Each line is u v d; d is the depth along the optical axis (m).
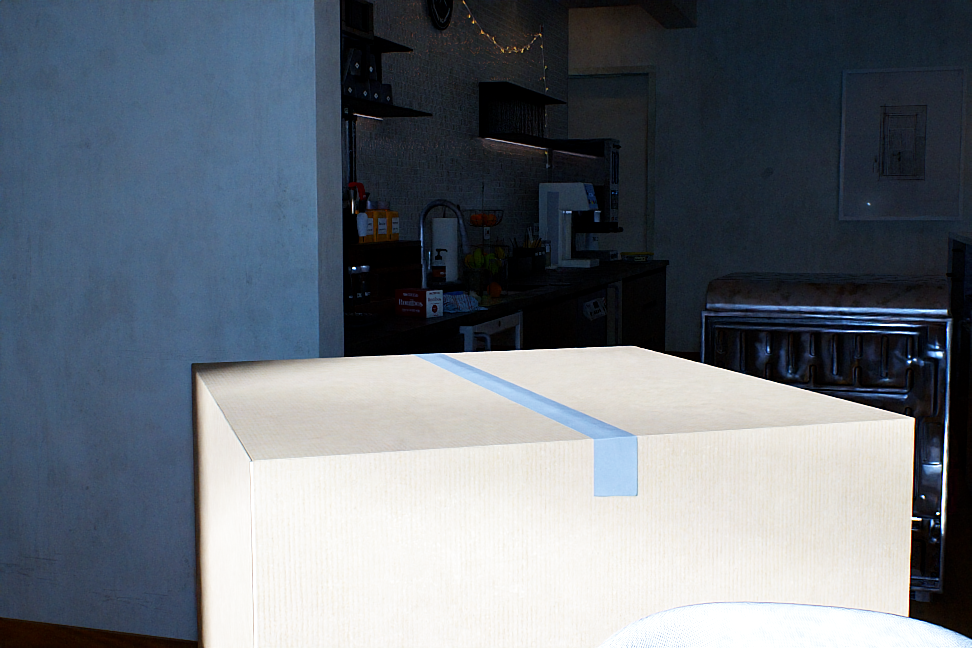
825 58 8.297
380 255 4.566
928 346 3.611
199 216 2.817
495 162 6.299
